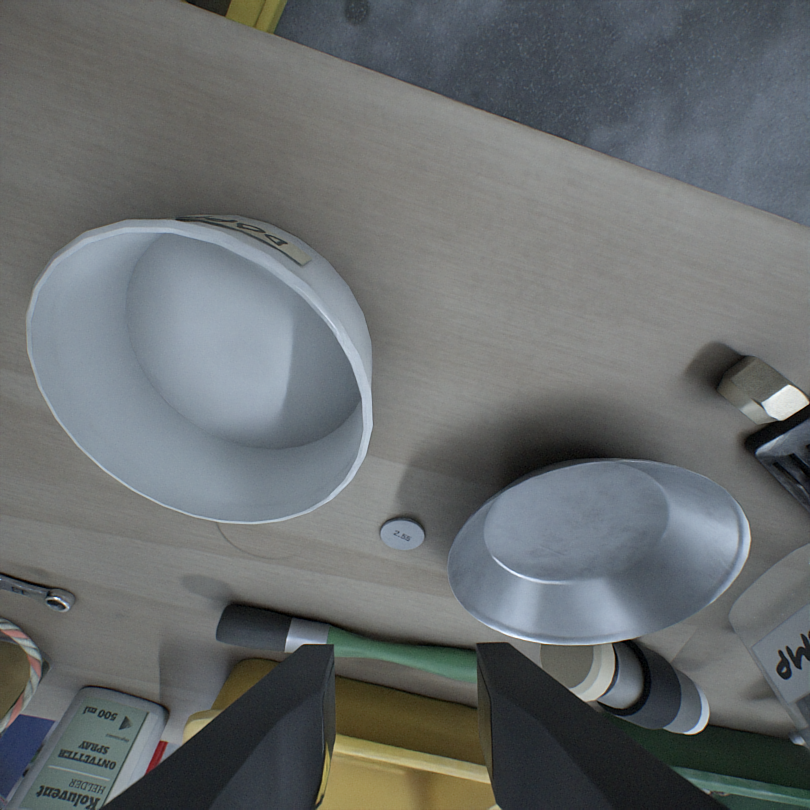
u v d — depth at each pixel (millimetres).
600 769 70
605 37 749
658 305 181
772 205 873
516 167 157
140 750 418
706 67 762
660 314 183
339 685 378
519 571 268
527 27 749
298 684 96
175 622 357
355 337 158
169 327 199
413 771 503
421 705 386
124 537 297
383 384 212
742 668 333
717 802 63
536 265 175
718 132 812
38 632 384
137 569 317
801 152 821
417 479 246
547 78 786
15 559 322
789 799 334
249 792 74
